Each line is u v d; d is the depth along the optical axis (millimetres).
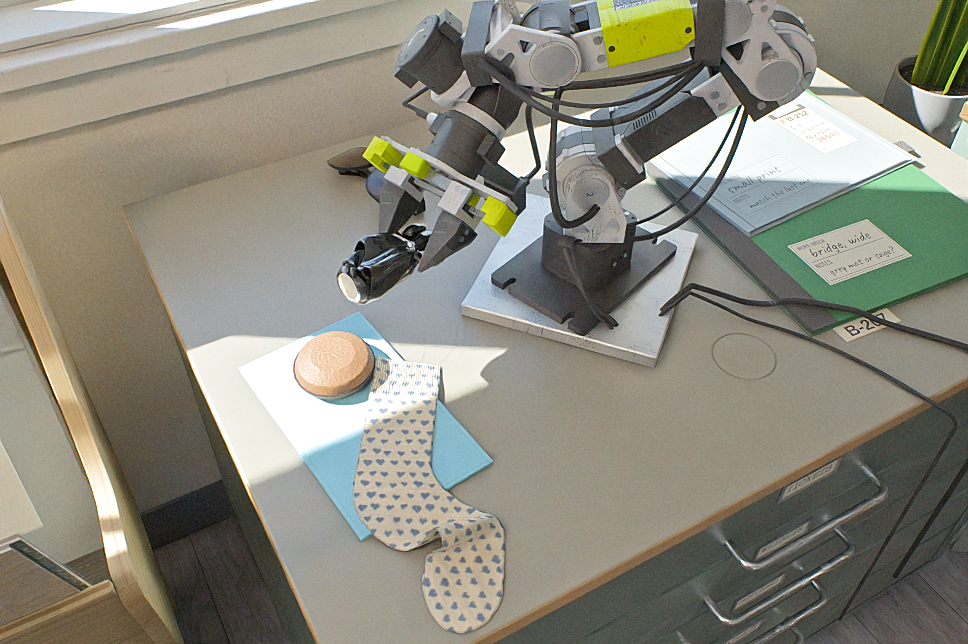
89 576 1026
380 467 816
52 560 618
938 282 1000
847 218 1079
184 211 1090
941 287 1008
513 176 936
